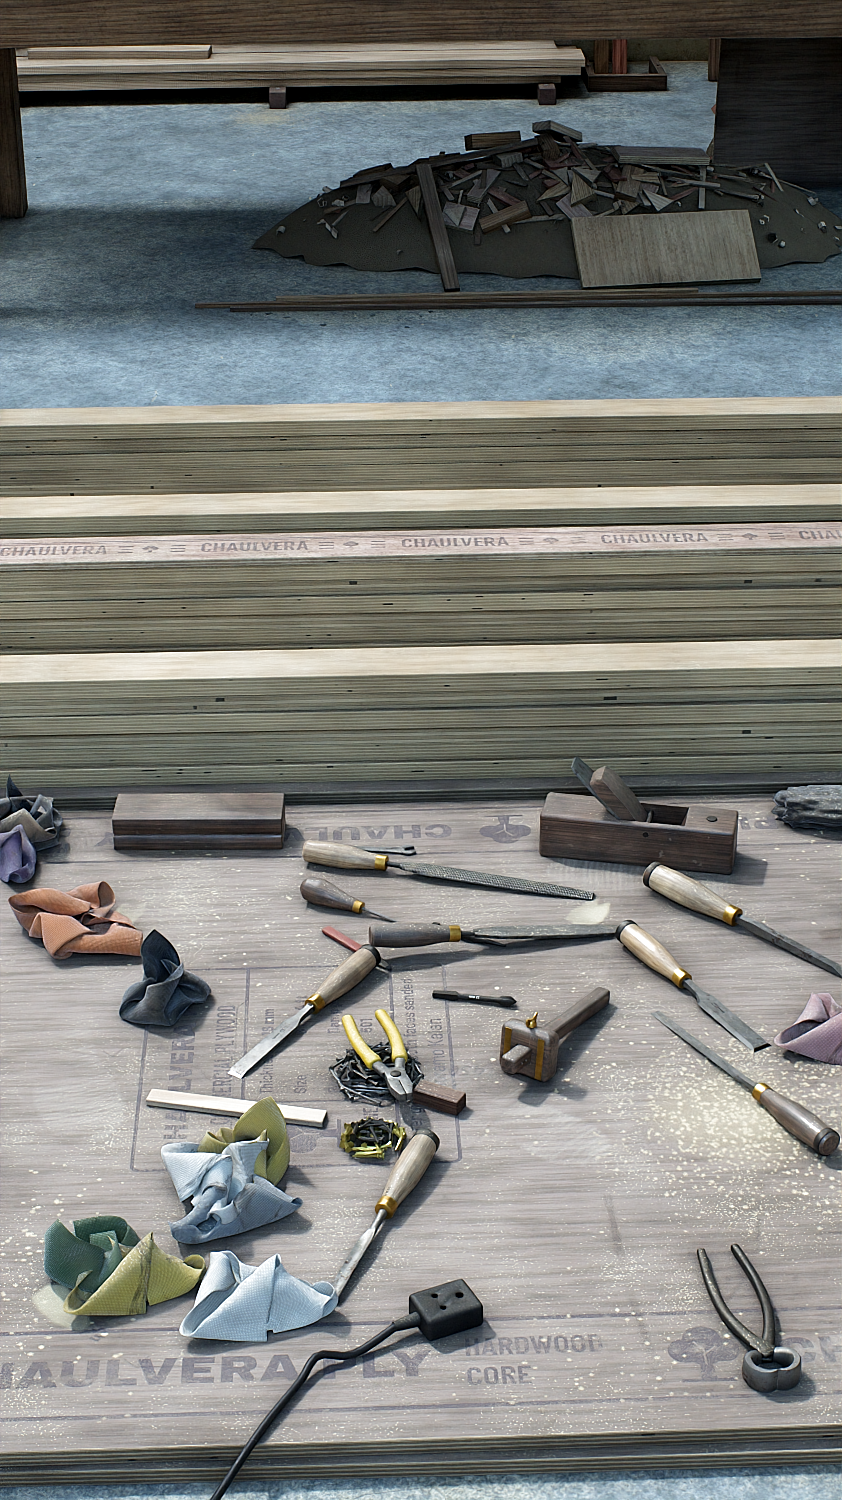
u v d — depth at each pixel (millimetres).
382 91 7349
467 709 3234
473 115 7047
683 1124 2578
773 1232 2417
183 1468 2155
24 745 3251
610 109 7108
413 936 2860
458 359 5018
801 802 3138
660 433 4059
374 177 5665
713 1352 2260
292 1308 2297
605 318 5266
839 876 3045
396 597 3575
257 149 6689
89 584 3556
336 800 3261
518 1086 2645
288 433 4034
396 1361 2252
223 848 3115
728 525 3637
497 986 2824
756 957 2876
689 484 4098
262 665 3236
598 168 5626
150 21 5006
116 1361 2254
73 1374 2239
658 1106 2610
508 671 3214
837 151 6218
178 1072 2673
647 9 5026
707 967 2858
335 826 3170
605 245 5475
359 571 3555
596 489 3733
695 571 3572
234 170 6476
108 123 6992
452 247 5578
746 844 3119
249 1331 2281
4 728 3227
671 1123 2582
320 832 3155
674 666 3224
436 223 5529
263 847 3114
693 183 5617
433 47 7326
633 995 2805
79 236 5896
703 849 3038
